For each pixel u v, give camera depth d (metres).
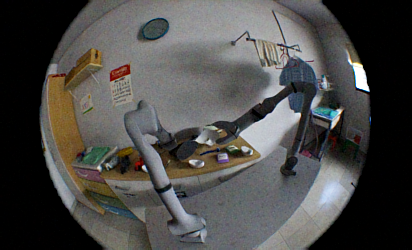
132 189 0.586
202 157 0.732
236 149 0.733
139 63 0.845
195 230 0.224
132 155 0.836
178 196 0.647
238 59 0.979
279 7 0.810
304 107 0.363
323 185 0.658
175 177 0.581
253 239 0.193
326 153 1.083
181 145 0.726
